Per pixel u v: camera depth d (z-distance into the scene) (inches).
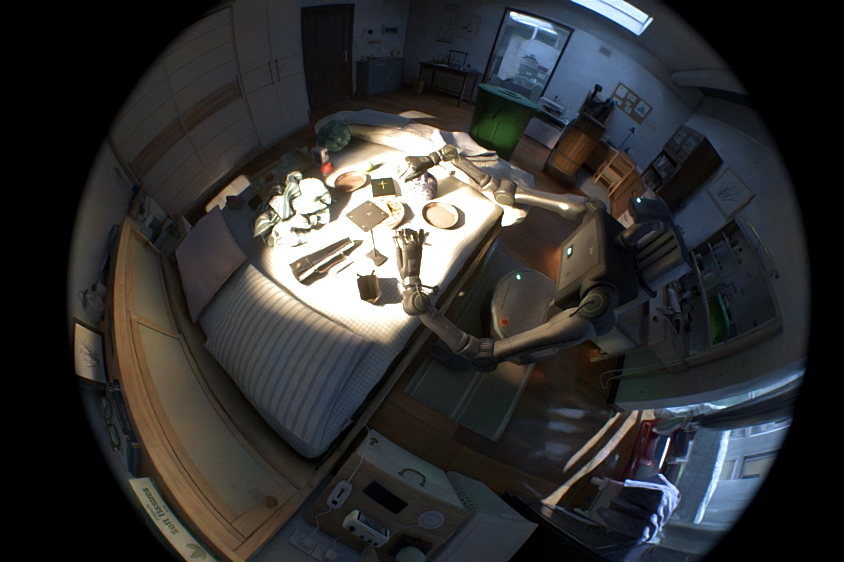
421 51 91.84
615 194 105.01
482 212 41.06
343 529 15.51
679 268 15.05
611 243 22.00
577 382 52.26
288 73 44.57
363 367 26.84
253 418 20.58
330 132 36.76
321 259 28.99
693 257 33.30
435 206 39.13
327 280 30.39
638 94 46.68
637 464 37.84
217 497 5.09
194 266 21.38
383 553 14.53
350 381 25.78
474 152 38.28
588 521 22.71
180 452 5.05
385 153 44.79
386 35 70.97
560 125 97.01
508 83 101.94
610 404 49.15
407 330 30.82
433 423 43.36
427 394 45.49
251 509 7.10
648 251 20.43
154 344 9.50
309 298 28.83
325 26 38.35
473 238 38.60
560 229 75.23
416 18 62.27
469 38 70.84
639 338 41.25
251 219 30.28
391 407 43.31
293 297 26.23
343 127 38.39
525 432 45.08
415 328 33.61
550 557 13.15
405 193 39.19
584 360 55.32
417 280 26.81
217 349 19.11
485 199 42.81
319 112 91.50
